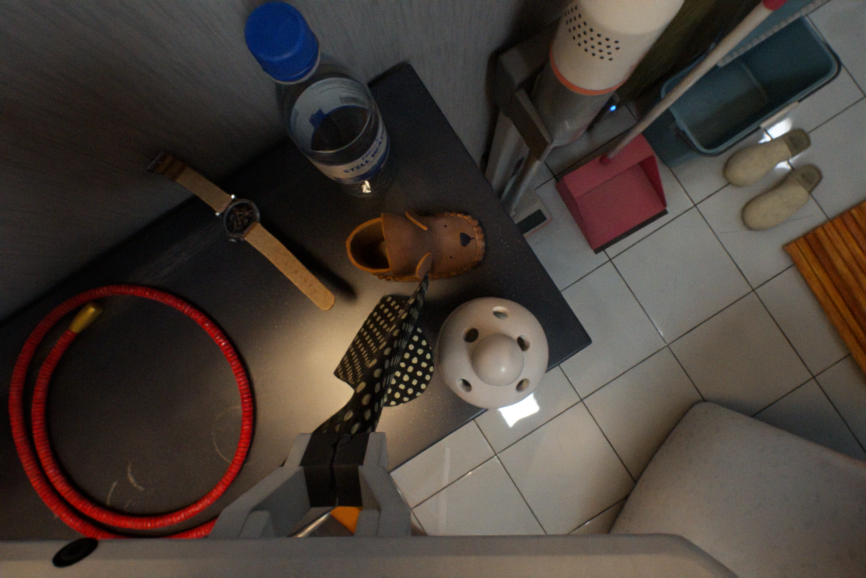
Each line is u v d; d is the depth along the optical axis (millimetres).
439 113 423
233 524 115
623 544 100
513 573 94
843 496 728
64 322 426
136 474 417
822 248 1270
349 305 418
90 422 420
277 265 391
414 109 424
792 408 1264
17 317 428
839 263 1257
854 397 1260
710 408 1174
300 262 386
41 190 328
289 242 422
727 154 1303
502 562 96
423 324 414
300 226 423
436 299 415
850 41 1307
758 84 1303
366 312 417
